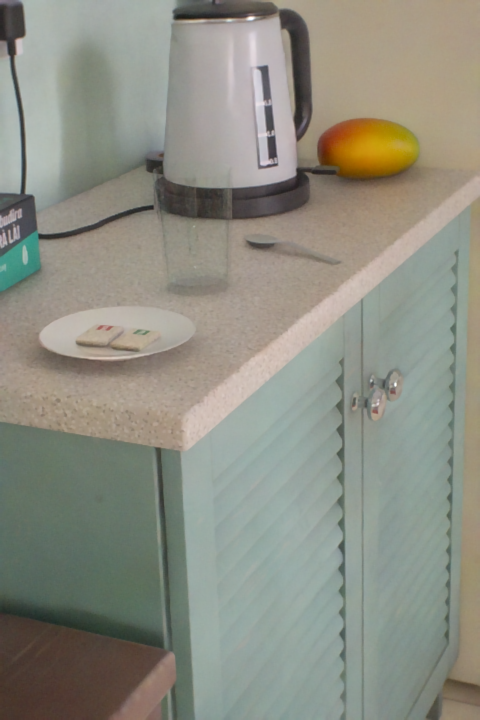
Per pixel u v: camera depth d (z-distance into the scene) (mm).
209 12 1462
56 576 1101
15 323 1186
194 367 1071
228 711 1179
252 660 1211
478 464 1843
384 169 1623
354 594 1439
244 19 1451
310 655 1355
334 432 1346
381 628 1558
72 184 1628
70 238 1443
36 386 1044
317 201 1558
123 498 1045
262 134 1486
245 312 1193
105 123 1682
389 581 1584
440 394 1671
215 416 1029
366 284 1316
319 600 1356
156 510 1036
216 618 1108
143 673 992
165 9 1788
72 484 1061
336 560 1384
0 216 1257
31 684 984
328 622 1381
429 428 1644
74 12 1587
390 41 1695
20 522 1098
